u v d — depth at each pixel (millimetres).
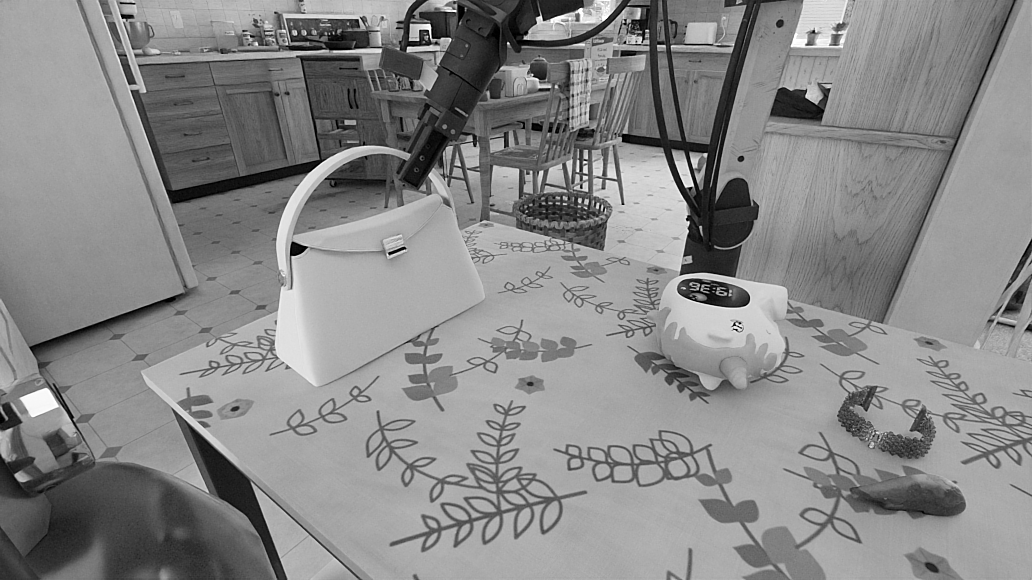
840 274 1230
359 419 476
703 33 4588
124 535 127
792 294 1318
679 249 2662
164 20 3469
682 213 3177
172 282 2115
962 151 834
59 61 1647
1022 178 803
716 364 484
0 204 1631
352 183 3810
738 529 371
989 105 793
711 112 4462
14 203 1657
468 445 446
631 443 448
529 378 531
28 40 1576
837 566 345
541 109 2744
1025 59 751
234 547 152
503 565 347
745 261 1360
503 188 3682
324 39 4124
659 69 4583
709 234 599
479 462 429
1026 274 1718
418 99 2506
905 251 1131
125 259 1955
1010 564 346
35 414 112
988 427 465
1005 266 857
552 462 429
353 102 3362
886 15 998
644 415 480
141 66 2973
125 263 1959
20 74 1584
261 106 3598
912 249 1121
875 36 1020
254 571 154
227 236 2843
